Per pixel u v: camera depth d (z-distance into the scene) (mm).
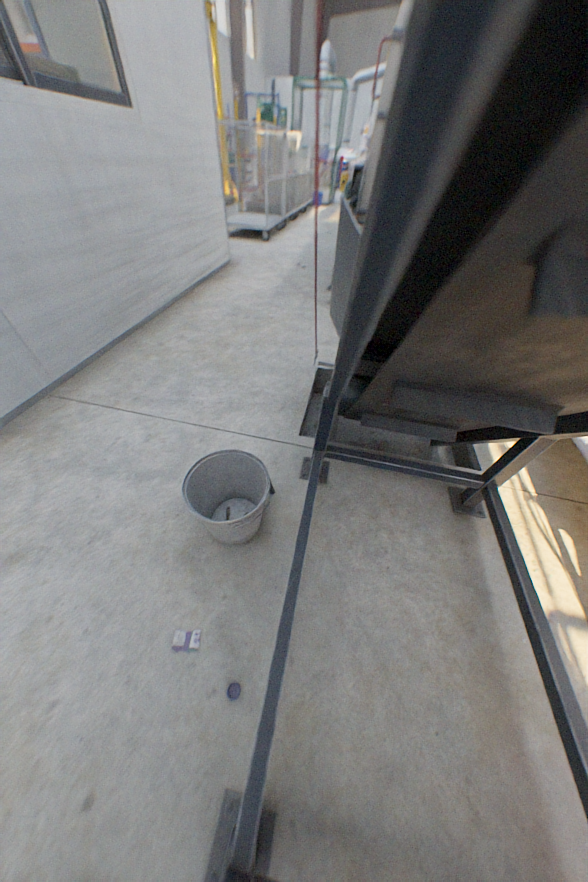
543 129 277
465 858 514
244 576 837
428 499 1058
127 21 1410
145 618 752
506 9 98
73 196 1320
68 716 618
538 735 630
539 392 507
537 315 212
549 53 229
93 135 1356
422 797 561
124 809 535
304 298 2473
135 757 581
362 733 620
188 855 503
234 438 1235
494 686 686
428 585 843
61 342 1404
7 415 1228
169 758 582
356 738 614
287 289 2616
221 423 1299
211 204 2517
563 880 503
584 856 521
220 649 713
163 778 563
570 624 787
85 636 719
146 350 1728
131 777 562
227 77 9138
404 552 911
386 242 208
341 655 715
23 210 1138
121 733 604
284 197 4352
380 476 1124
